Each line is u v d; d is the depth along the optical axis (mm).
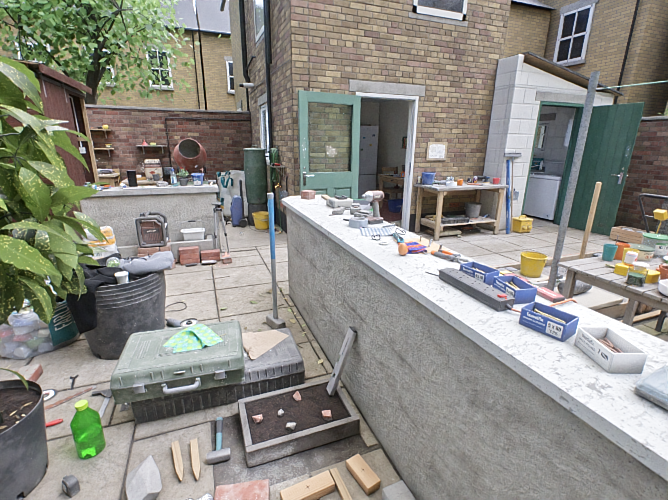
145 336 1978
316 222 2247
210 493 1470
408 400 1426
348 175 5036
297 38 4361
